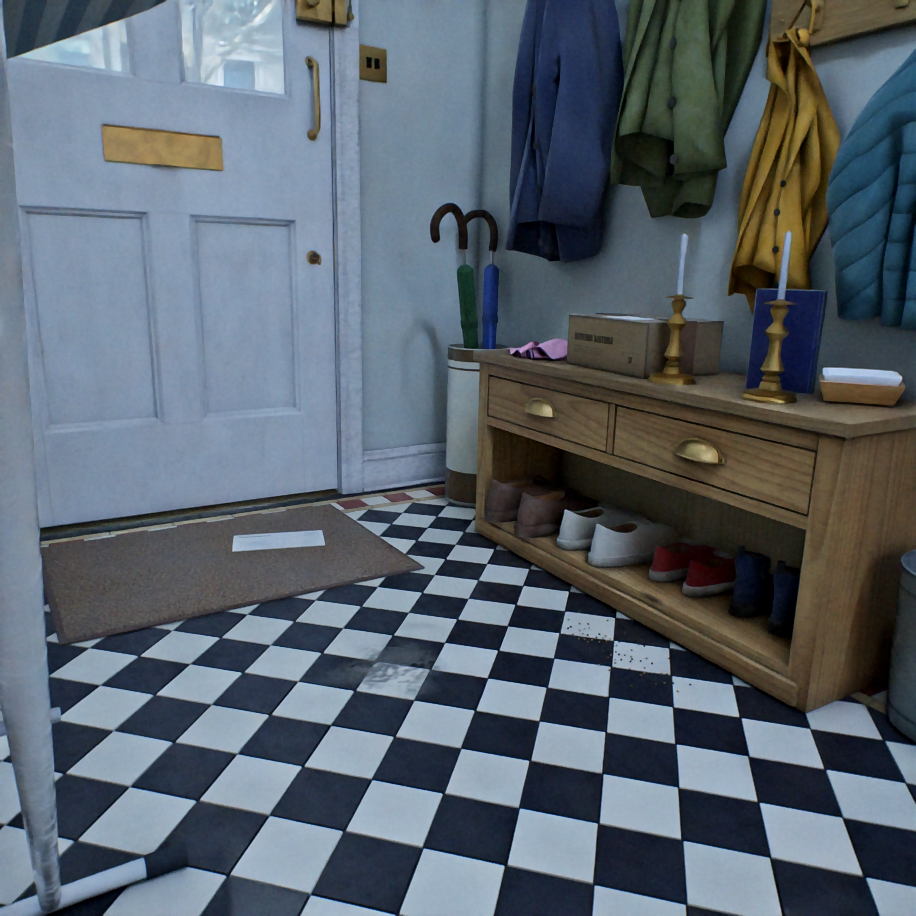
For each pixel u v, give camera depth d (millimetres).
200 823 981
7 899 862
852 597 1248
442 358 2470
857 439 1159
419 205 2315
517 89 1872
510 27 2197
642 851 950
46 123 1794
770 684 1294
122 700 1248
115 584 1664
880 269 1299
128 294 1974
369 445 2403
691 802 1039
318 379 2269
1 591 275
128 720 1194
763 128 1439
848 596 1241
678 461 1427
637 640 1484
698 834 981
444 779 1072
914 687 1168
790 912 867
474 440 2227
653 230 1817
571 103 1824
